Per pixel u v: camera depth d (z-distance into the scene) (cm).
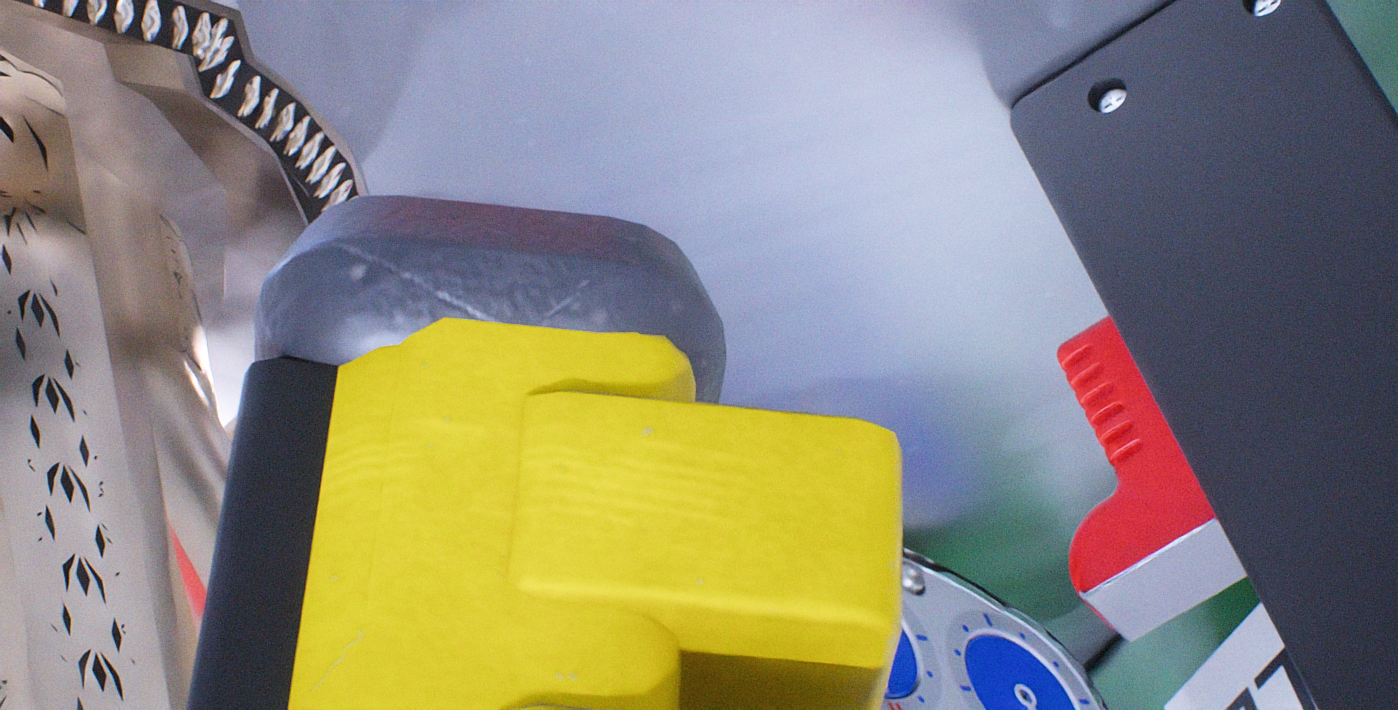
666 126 38.4
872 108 39.5
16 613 26.0
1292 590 35.6
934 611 47.4
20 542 26.5
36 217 29.4
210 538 29.8
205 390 32.0
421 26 35.7
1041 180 39.5
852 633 8.5
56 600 26.5
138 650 27.0
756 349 42.7
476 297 9.1
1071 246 43.3
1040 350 45.0
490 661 8.3
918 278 42.7
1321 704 34.9
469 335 9.0
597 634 8.4
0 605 25.9
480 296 9.1
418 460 8.7
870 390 44.4
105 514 27.7
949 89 39.7
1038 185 41.9
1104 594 37.4
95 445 28.2
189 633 29.0
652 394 9.0
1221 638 49.7
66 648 26.2
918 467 46.4
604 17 36.5
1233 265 37.7
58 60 30.9
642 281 9.1
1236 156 38.3
